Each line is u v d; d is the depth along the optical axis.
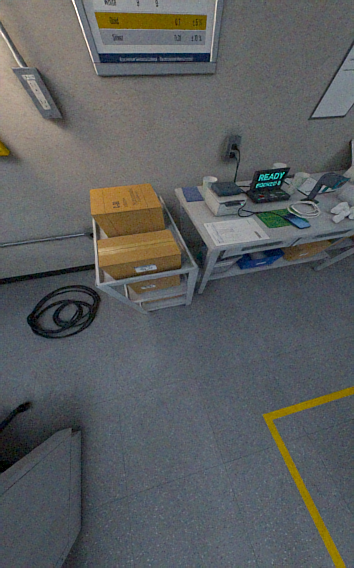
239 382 1.120
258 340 1.278
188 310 1.419
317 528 0.784
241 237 0.698
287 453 0.927
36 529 0.615
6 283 1.570
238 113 0.703
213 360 1.197
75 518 0.769
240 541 0.764
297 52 0.573
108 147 0.717
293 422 1.003
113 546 0.755
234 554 0.744
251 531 0.779
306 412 1.030
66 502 0.754
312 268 1.686
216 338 1.286
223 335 1.299
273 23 0.506
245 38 0.521
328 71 0.638
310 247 1.303
